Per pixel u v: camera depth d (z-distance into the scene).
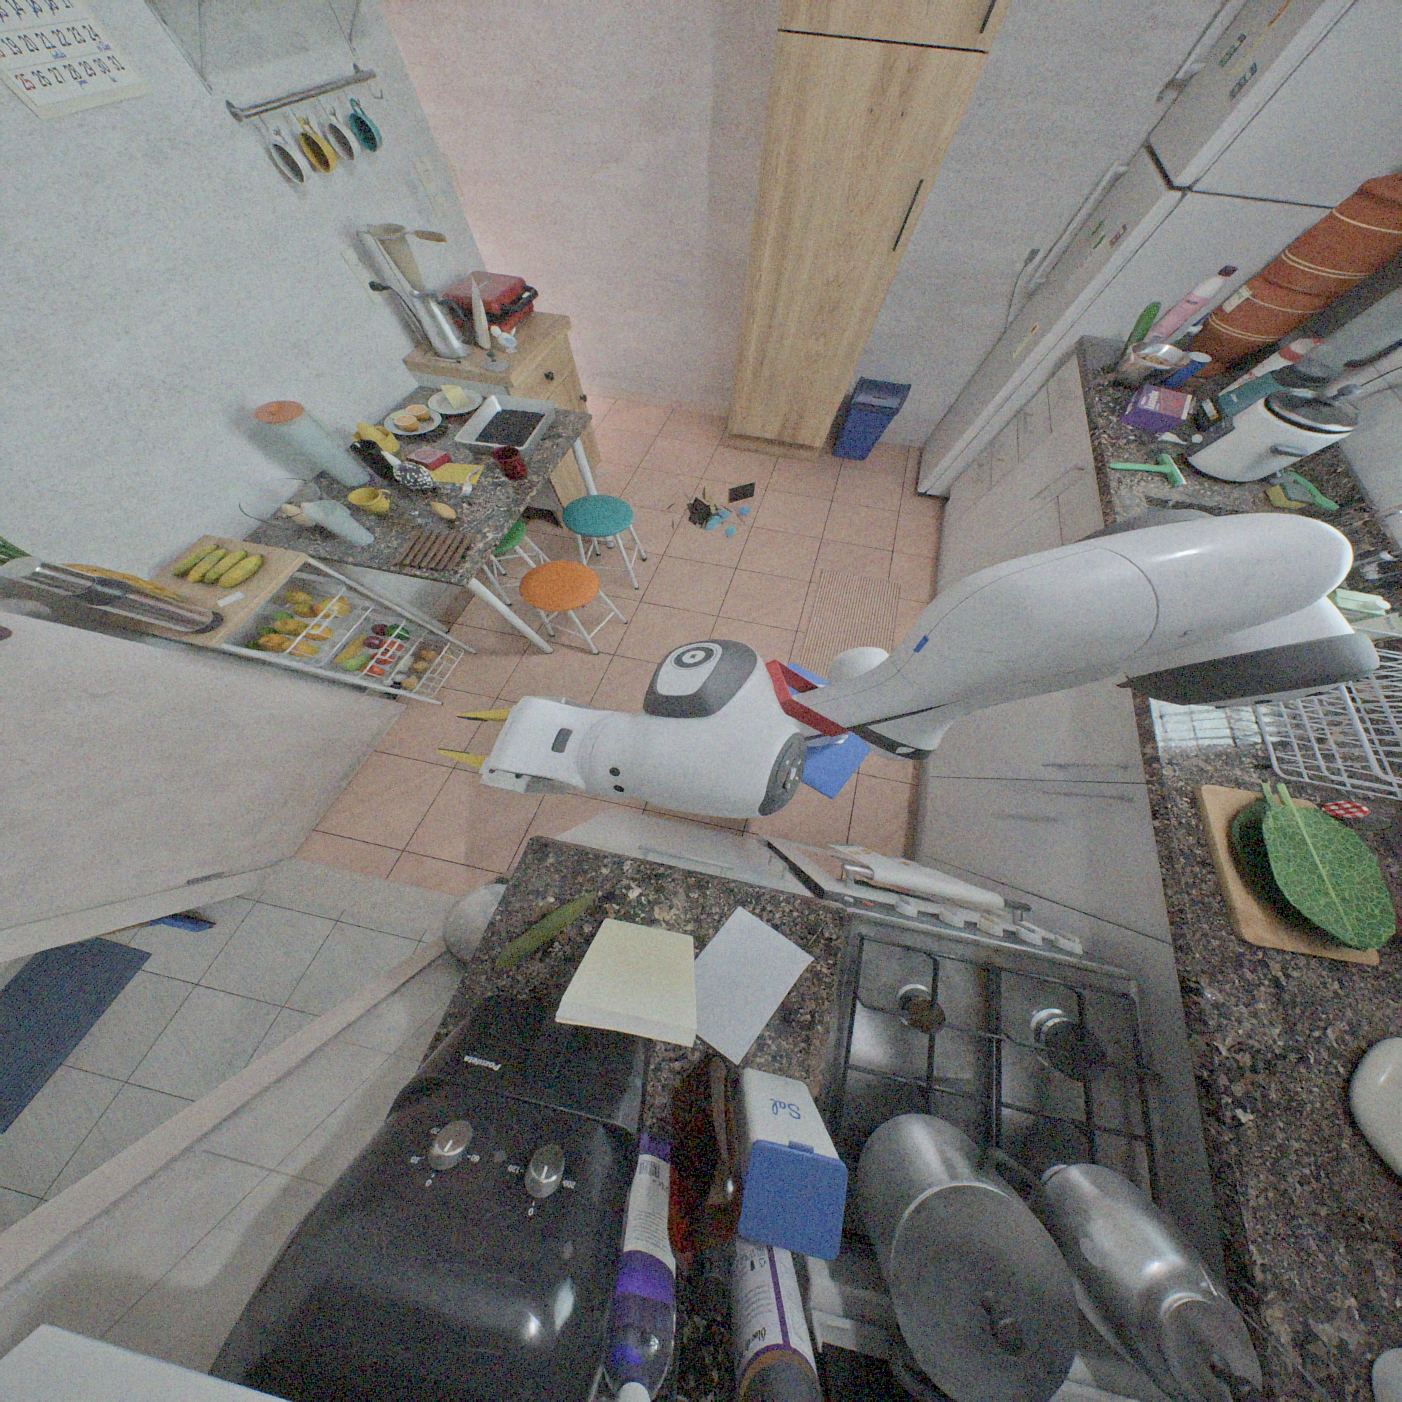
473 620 1.778
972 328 1.794
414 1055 0.667
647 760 0.215
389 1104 0.576
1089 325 1.352
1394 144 0.924
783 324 1.629
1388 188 0.879
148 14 0.667
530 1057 0.398
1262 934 0.576
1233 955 0.575
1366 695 0.738
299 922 1.267
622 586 1.889
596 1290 0.259
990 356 1.831
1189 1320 0.370
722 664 0.240
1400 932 0.574
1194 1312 0.372
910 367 2.002
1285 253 1.023
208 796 1.029
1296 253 1.001
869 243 1.343
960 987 0.586
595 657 1.719
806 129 1.140
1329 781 0.694
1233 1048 0.529
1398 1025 0.546
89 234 0.682
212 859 1.098
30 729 0.715
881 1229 0.408
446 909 1.294
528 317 1.382
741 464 2.298
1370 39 0.818
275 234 0.895
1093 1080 0.527
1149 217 1.101
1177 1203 0.532
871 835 1.443
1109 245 1.221
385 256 1.114
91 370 0.729
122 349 0.753
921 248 1.577
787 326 1.633
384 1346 0.223
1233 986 0.559
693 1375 0.369
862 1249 0.468
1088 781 0.843
